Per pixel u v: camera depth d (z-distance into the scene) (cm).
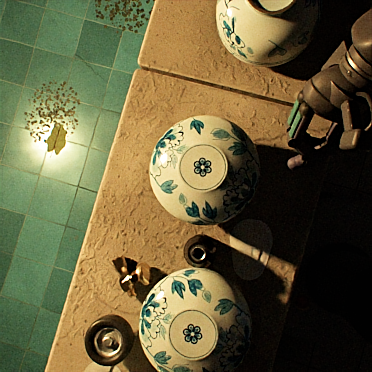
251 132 55.8
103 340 51.5
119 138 57.6
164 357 45.5
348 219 110.3
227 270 54.7
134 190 56.8
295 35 48.2
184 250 51.8
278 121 55.5
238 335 45.3
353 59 28.9
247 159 46.7
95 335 51.9
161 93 57.4
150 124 57.3
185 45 57.5
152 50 57.9
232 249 54.7
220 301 45.5
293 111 34.5
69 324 56.4
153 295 47.2
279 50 49.2
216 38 57.1
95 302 56.2
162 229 56.0
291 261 54.0
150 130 57.2
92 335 51.6
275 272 54.1
